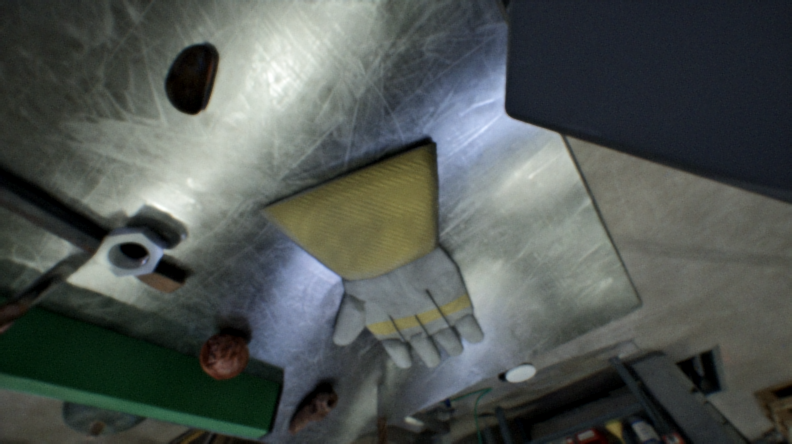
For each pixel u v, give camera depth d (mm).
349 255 208
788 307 2002
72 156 163
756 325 2113
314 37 142
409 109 168
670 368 2059
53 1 125
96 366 231
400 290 234
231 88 152
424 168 178
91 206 182
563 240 247
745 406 3294
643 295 1719
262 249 217
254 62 146
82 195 177
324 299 259
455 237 232
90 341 237
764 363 2574
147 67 142
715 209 1354
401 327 271
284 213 188
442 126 176
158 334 262
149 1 128
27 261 201
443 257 230
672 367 2068
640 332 1986
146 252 207
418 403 415
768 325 2134
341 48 146
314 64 149
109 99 148
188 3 130
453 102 168
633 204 1280
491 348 344
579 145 1077
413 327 273
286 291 247
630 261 1516
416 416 1834
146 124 157
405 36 146
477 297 282
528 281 276
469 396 2312
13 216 180
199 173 177
